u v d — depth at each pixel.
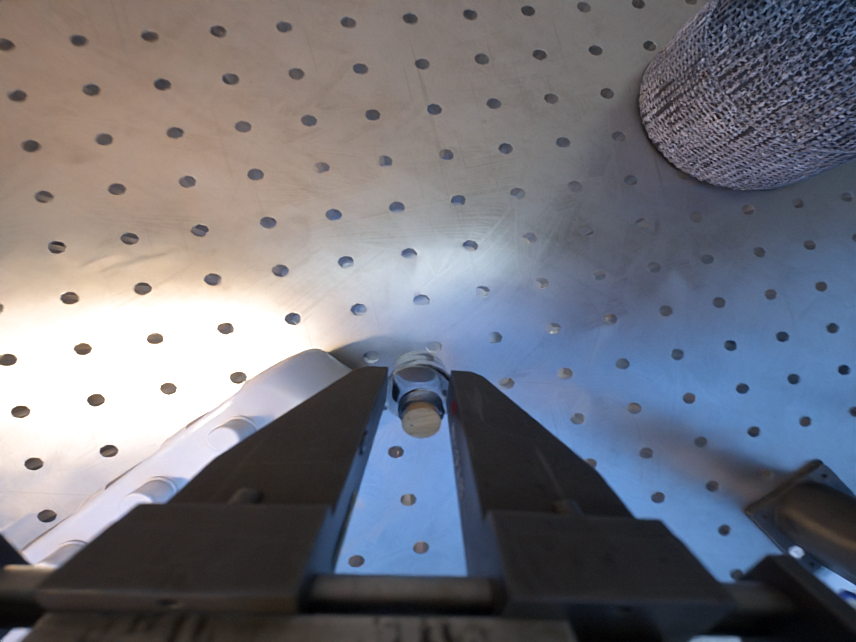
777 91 0.150
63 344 0.176
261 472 0.056
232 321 0.183
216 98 0.186
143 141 0.182
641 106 0.205
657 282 0.206
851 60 0.131
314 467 0.058
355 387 0.095
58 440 0.174
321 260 0.189
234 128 0.187
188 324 0.181
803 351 0.213
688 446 0.204
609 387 0.201
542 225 0.200
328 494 0.052
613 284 0.203
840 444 0.213
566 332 0.200
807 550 0.202
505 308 0.197
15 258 0.175
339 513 0.052
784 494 0.204
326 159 0.190
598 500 0.055
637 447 0.201
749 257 0.212
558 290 0.200
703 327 0.207
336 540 0.052
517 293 0.198
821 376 0.213
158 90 0.184
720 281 0.209
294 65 0.191
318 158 0.190
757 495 0.207
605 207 0.204
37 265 0.176
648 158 0.208
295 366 0.127
